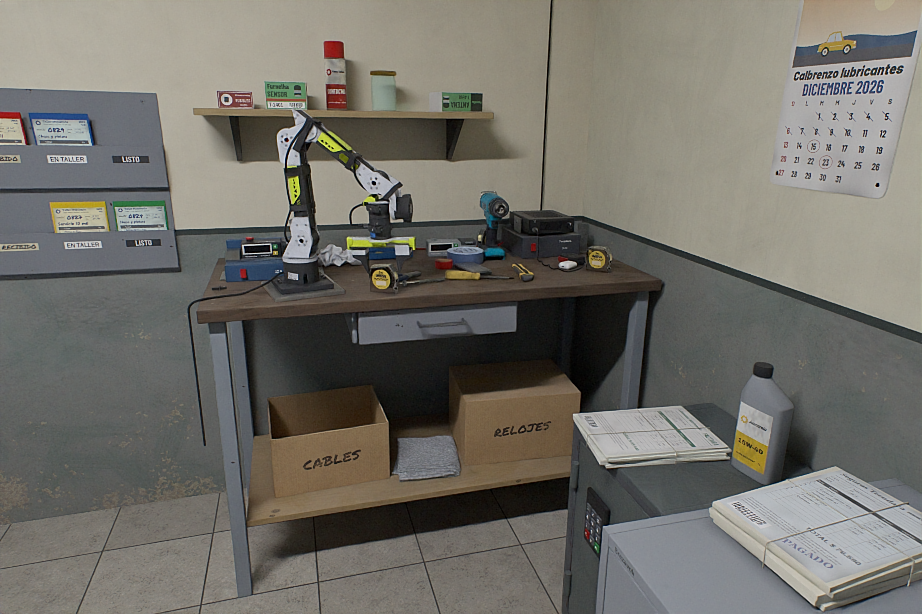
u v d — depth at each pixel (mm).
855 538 976
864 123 1233
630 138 2048
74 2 1803
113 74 1876
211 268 2108
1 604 1837
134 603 1834
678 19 1769
